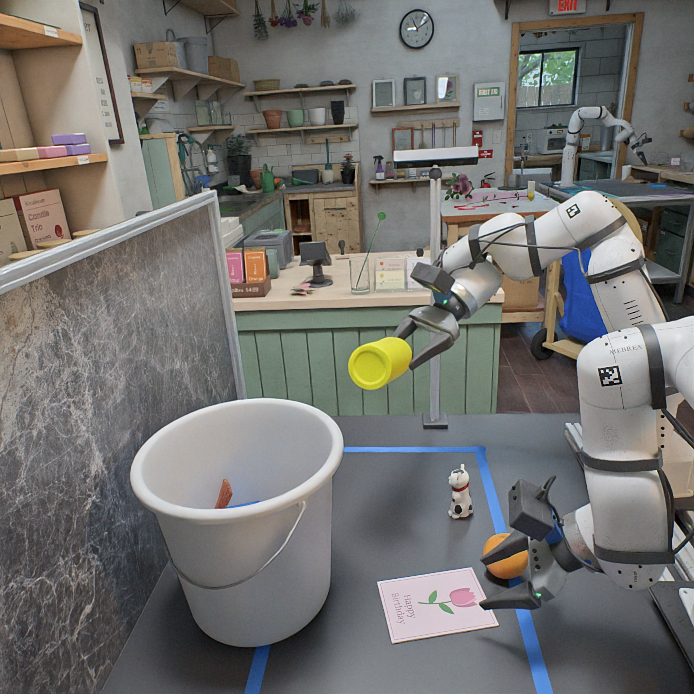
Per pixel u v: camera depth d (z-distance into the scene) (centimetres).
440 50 492.8
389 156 531.6
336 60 503.0
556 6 468.6
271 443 92.1
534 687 70.6
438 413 131.6
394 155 110.0
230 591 72.2
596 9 470.8
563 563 70.7
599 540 62.2
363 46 496.7
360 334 173.5
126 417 82.4
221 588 69.4
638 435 60.0
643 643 75.5
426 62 497.5
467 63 495.0
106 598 75.7
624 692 69.3
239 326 175.1
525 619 80.2
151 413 90.7
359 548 95.7
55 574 64.8
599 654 74.3
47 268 61.7
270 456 92.9
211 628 77.7
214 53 509.3
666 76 485.8
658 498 58.1
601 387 59.1
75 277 70.3
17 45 135.0
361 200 544.6
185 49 400.9
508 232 93.1
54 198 150.2
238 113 527.9
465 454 120.3
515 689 70.6
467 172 531.3
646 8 467.5
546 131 680.5
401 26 485.4
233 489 93.8
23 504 59.7
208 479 90.7
